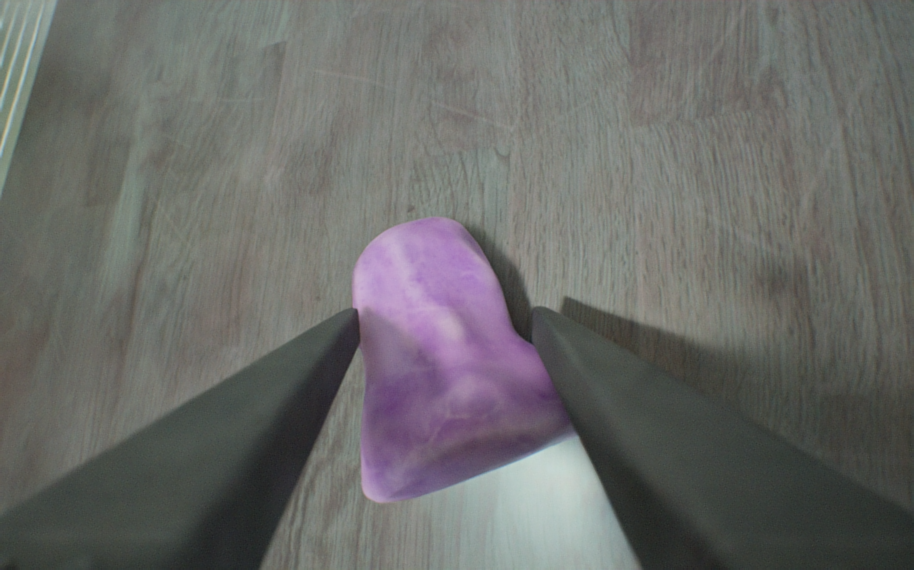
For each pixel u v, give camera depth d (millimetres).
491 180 227
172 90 378
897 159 159
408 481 121
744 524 52
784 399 158
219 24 369
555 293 201
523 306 206
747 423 73
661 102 199
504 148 228
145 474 63
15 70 546
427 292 154
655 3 211
